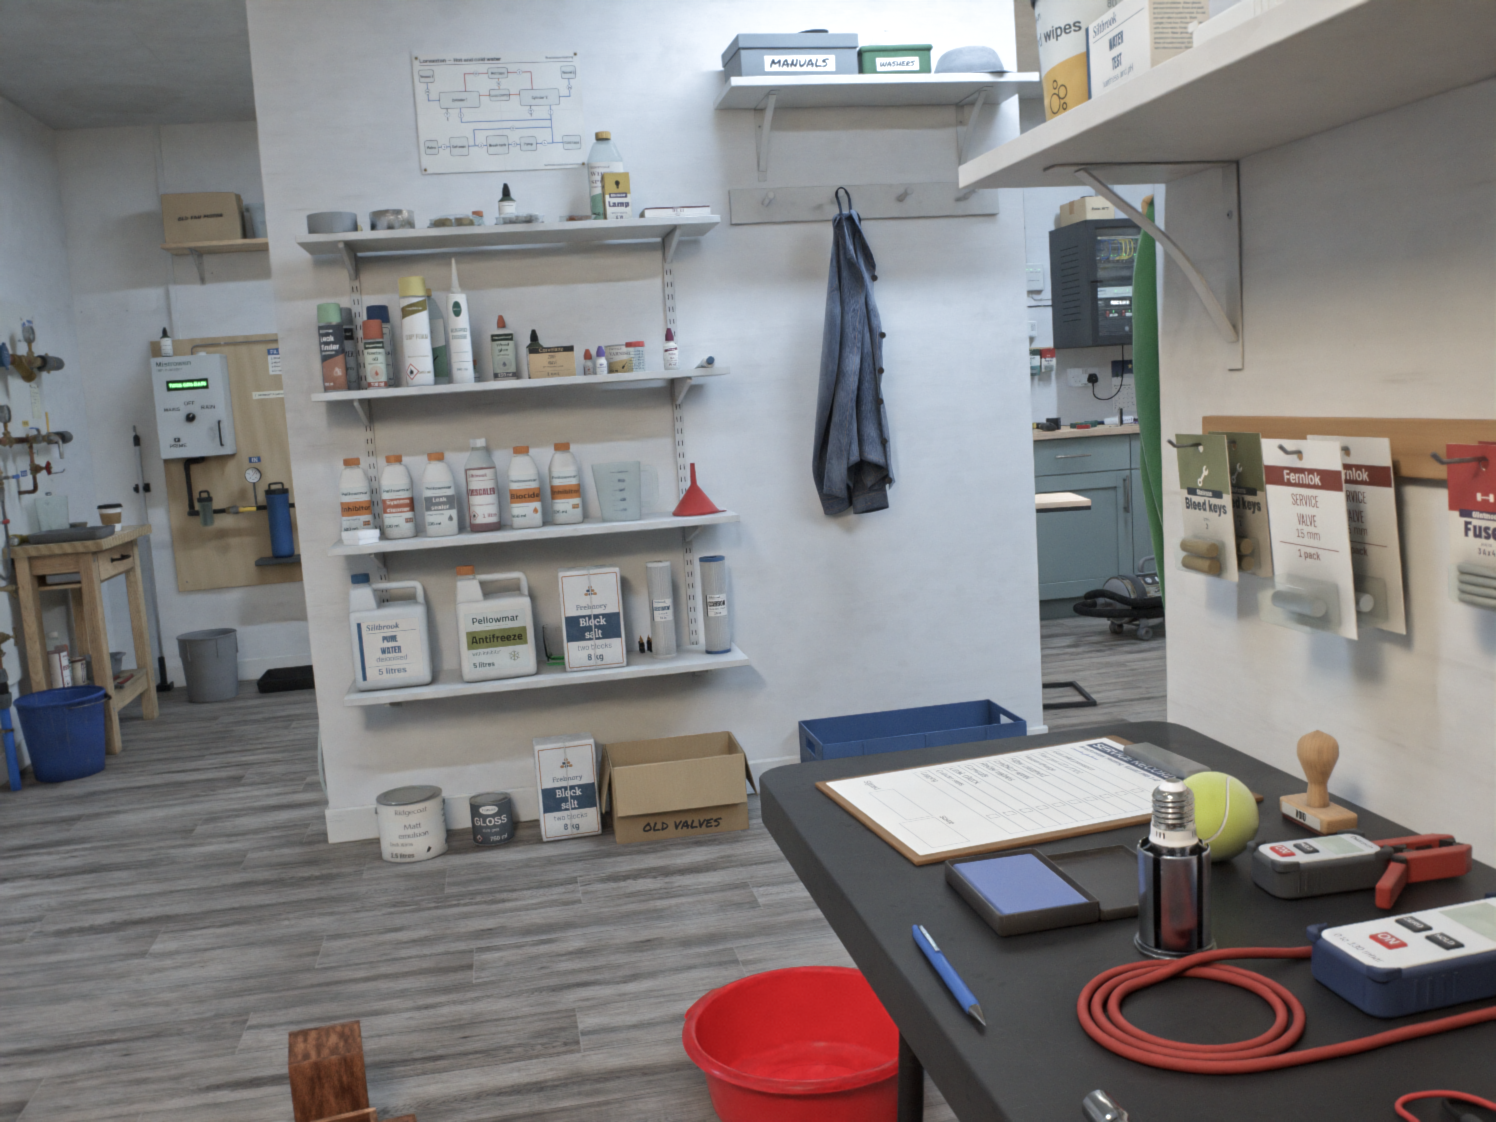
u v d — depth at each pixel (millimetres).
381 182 3237
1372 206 985
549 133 3298
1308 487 984
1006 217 3555
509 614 3201
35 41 4065
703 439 3468
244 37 4231
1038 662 3725
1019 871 926
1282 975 766
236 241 5217
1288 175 1086
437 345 3220
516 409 3366
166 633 5589
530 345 3280
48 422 4596
